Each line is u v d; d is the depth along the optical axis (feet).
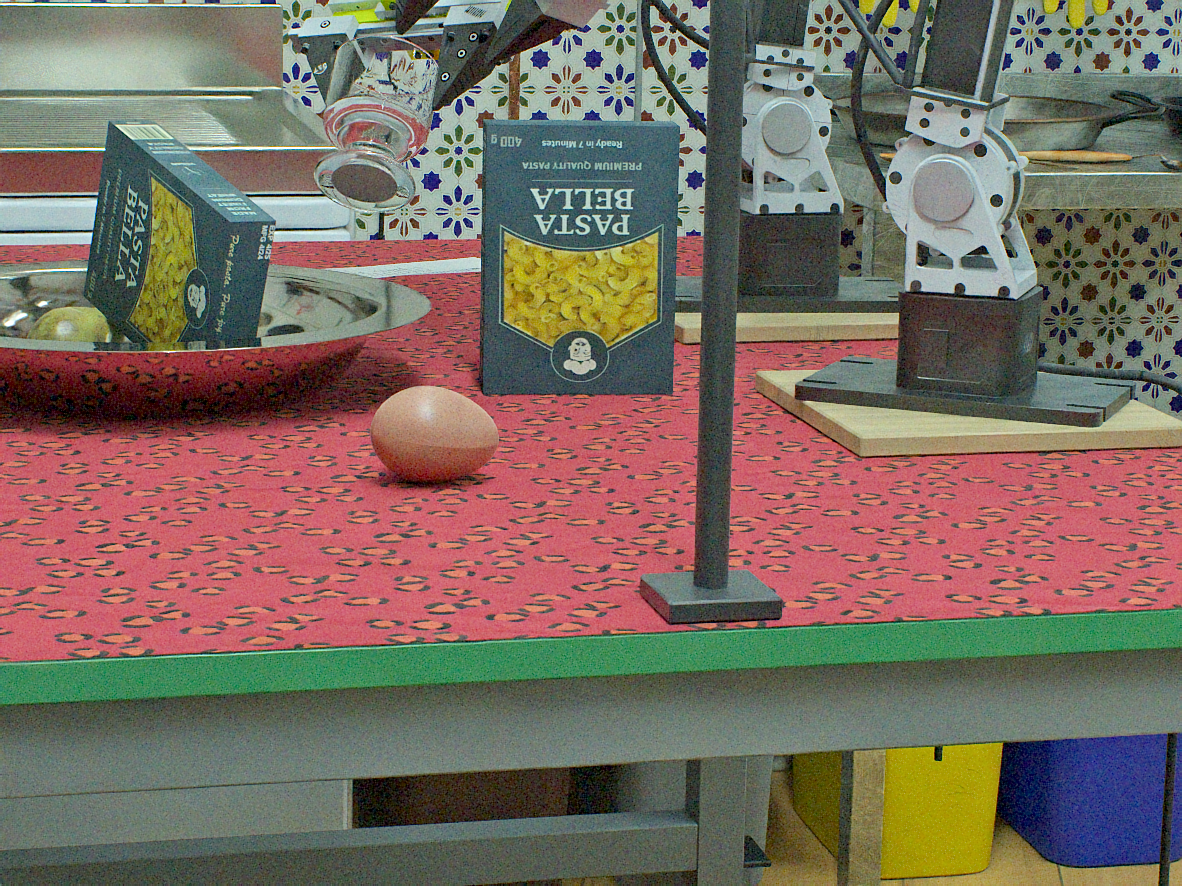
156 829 9.809
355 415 6.559
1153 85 12.339
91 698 4.648
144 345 6.248
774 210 7.788
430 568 5.230
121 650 4.676
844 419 6.382
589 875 9.694
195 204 6.517
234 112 10.958
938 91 6.448
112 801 9.757
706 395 4.910
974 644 4.994
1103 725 5.120
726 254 4.858
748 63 7.908
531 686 4.855
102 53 11.438
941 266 6.698
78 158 9.416
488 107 11.884
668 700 4.918
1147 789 11.529
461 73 7.129
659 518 5.645
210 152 9.502
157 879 9.344
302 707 4.768
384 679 4.757
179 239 6.590
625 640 4.843
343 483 5.885
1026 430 6.306
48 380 6.354
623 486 5.911
